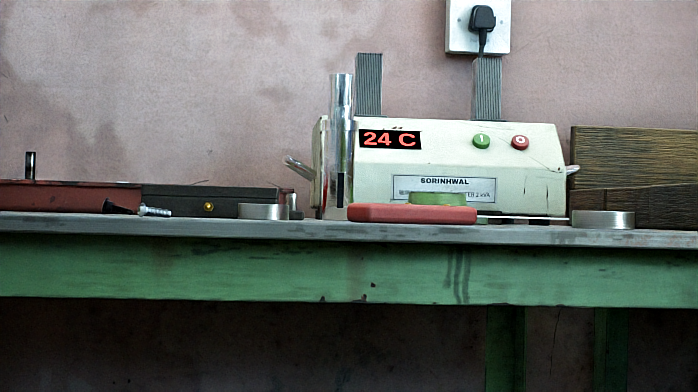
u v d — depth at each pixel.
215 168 1.499
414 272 0.781
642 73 1.582
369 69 1.351
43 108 1.470
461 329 1.540
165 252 0.758
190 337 1.490
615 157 1.520
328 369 1.514
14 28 1.466
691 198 1.143
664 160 1.530
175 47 1.494
